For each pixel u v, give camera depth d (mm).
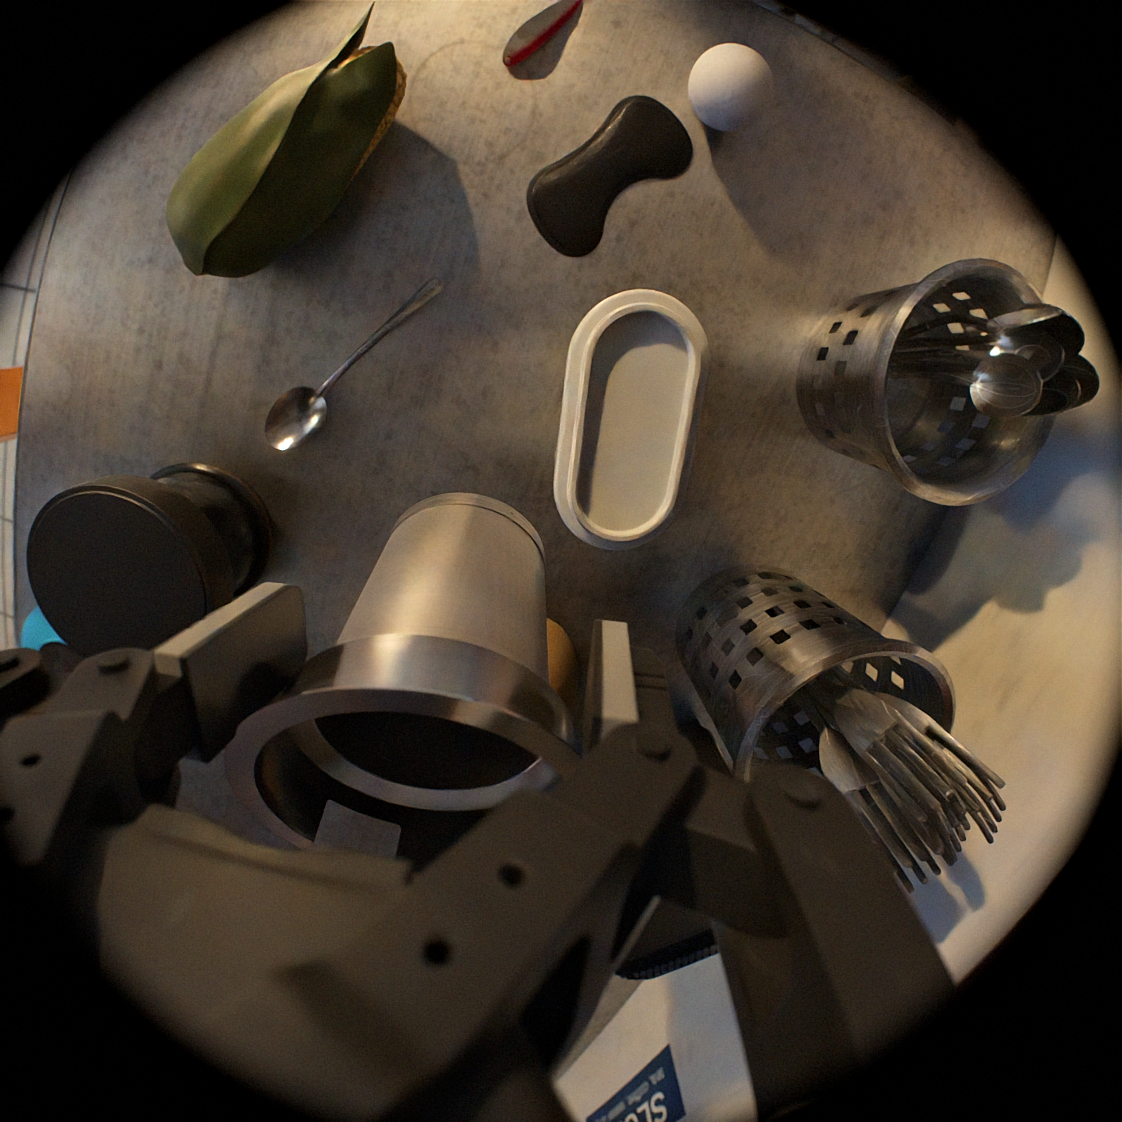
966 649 302
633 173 263
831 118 258
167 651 83
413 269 275
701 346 217
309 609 338
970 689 291
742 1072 335
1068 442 266
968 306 253
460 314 285
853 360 248
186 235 214
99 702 67
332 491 313
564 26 237
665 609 356
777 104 255
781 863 52
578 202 264
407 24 231
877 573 358
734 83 219
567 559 338
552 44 240
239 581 284
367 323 283
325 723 134
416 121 250
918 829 193
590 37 240
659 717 84
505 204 267
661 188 269
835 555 351
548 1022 53
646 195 270
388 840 410
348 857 51
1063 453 268
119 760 60
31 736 51
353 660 101
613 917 52
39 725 53
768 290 290
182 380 285
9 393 655
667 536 338
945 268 207
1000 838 242
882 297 248
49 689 75
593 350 211
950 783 185
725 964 62
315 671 104
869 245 284
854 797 219
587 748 80
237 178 204
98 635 230
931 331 295
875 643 222
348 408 298
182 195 206
